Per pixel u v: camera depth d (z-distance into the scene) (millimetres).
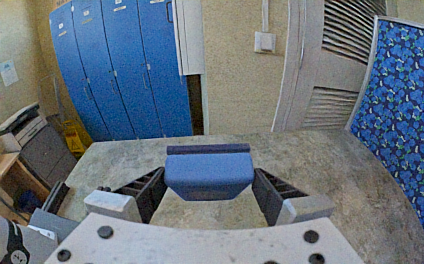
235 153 113
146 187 80
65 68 893
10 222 89
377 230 177
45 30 809
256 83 577
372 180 313
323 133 561
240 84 578
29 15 492
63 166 1057
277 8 365
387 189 261
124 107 1244
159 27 842
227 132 737
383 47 239
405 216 148
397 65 206
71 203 325
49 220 223
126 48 911
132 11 724
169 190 384
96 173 434
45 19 707
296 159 448
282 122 705
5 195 290
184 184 102
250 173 102
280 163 441
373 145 411
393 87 261
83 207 320
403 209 171
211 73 542
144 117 1334
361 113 472
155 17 786
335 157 433
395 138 287
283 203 60
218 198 162
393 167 291
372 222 204
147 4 707
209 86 577
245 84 579
